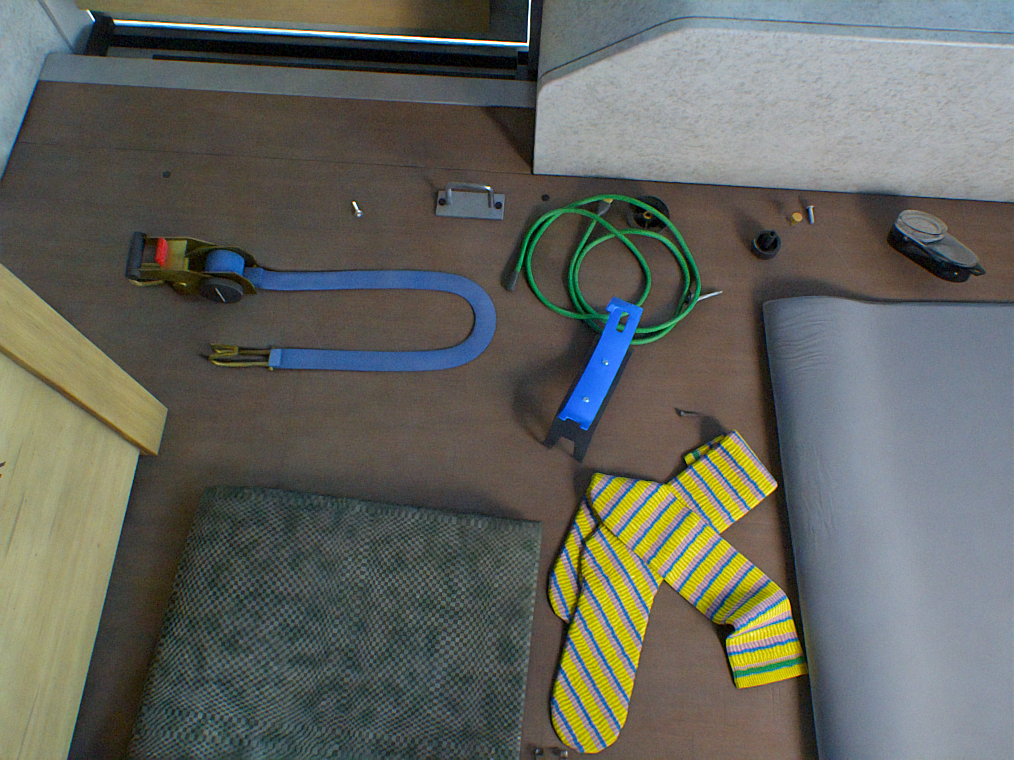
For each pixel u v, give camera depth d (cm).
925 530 90.1
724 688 84.9
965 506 91.3
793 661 85.3
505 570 86.1
